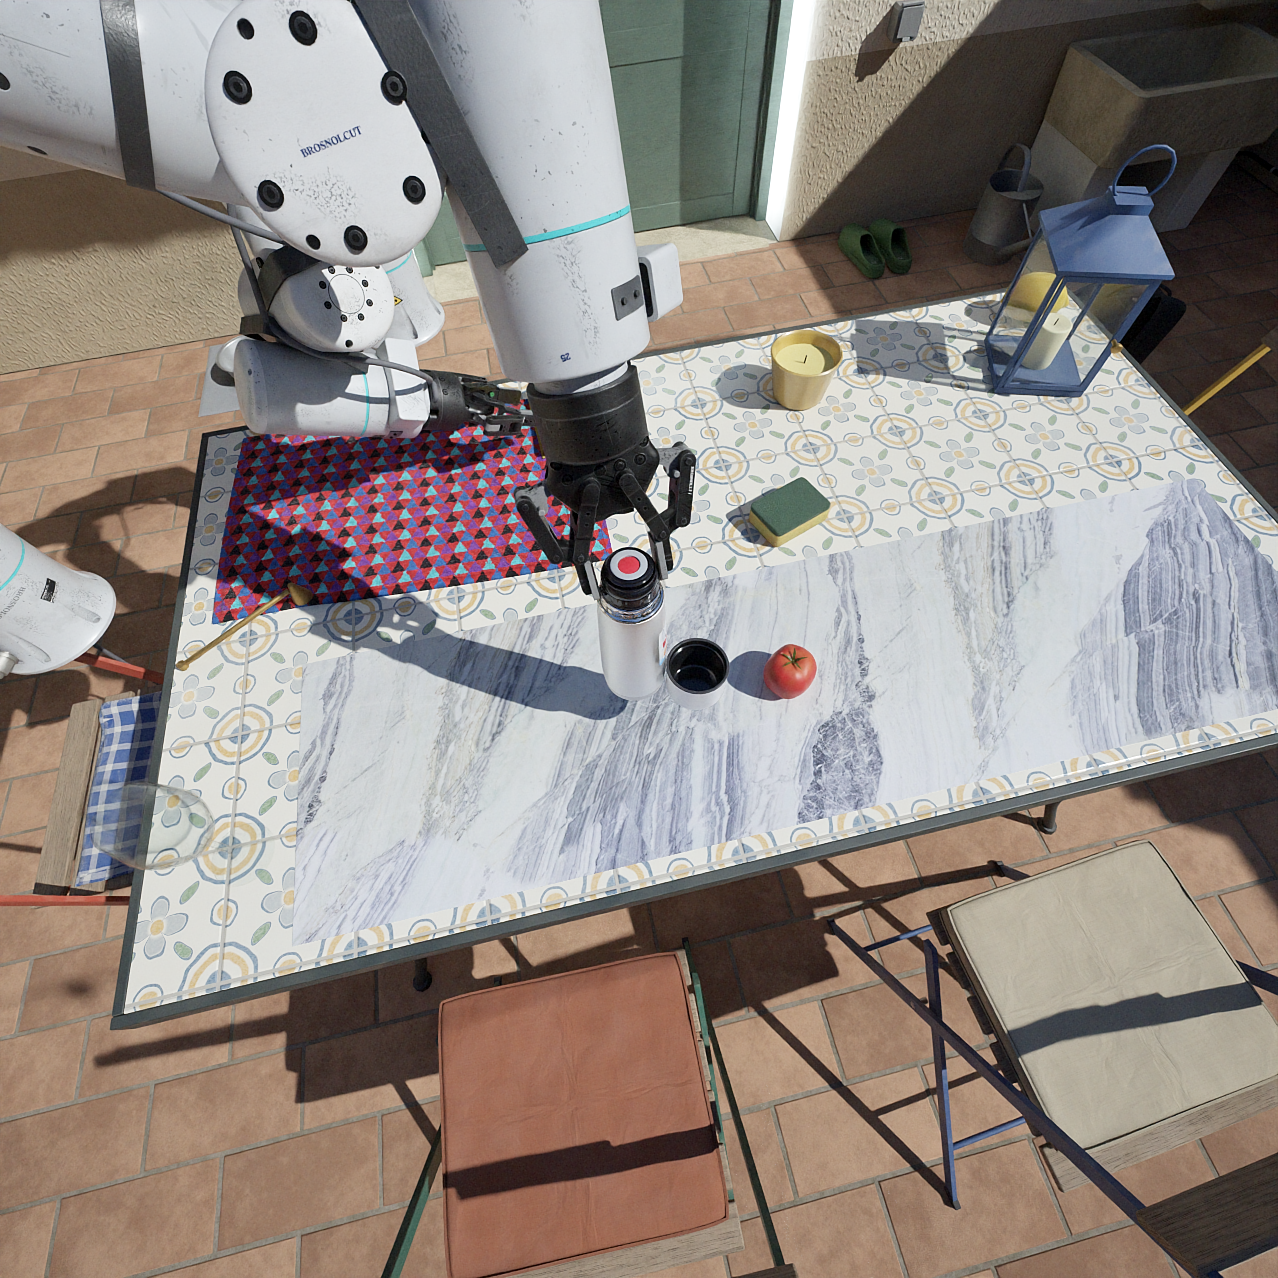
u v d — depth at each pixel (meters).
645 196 2.435
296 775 0.738
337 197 0.294
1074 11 2.052
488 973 1.296
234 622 0.843
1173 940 0.843
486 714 0.765
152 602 1.772
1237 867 1.339
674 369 1.051
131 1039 1.263
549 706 0.767
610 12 1.959
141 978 0.641
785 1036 1.225
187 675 0.807
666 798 0.708
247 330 0.682
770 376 1.034
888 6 1.935
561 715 0.761
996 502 0.892
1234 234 2.404
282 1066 1.232
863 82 2.092
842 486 0.917
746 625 0.811
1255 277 2.276
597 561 0.867
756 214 2.539
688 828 0.691
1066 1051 0.788
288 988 0.642
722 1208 0.726
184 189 0.373
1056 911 0.866
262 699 0.787
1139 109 1.946
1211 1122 0.777
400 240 0.312
